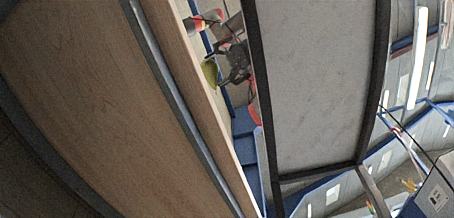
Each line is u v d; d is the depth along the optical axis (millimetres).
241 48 561
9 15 320
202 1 3935
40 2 317
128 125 511
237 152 4056
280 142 489
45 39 368
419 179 9266
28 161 510
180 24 381
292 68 380
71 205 636
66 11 337
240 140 4325
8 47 368
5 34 347
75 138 549
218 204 717
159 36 380
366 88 398
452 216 743
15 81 430
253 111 611
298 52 361
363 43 341
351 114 438
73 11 339
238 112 5226
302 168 546
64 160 613
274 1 311
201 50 3597
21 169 475
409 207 1515
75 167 637
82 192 651
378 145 8047
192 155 567
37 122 519
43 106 481
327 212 10098
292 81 396
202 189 662
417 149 10596
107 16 352
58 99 467
